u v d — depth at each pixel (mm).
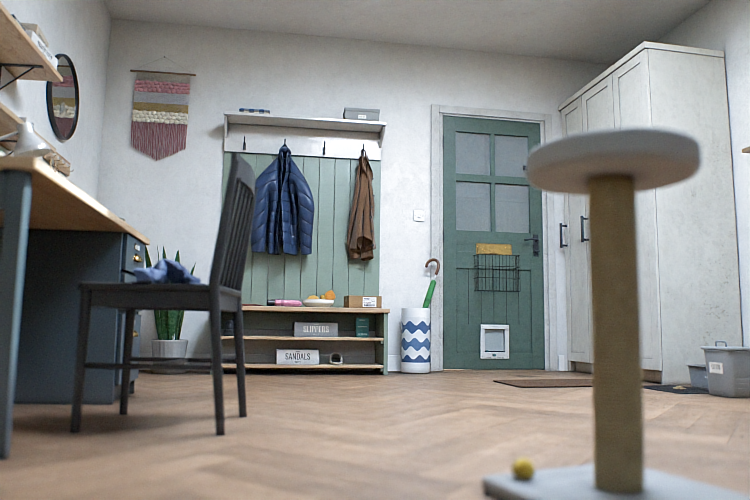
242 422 2056
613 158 1049
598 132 1055
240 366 2188
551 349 4783
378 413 2327
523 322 4801
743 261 3780
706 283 3745
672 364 3641
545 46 4891
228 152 4531
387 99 4812
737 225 3841
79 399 1795
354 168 4684
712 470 1402
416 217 4730
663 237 3729
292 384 3421
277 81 4675
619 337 1114
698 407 2553
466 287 4753
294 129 4619
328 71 4755
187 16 4479
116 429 1861
